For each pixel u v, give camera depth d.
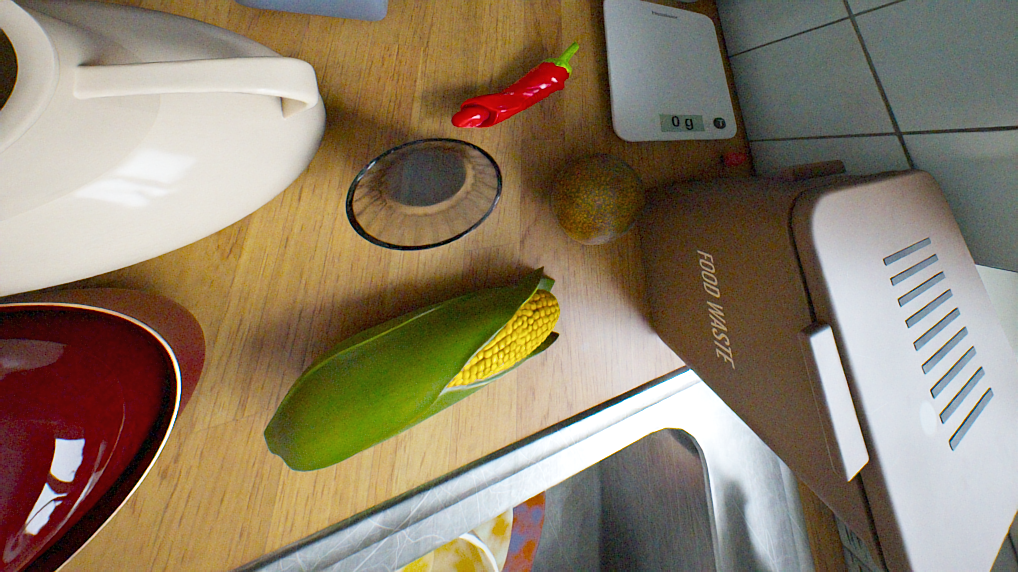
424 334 0.172
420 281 0.214
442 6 0.287
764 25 0.402
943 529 0.127
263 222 0.191
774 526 0.260
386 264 0.209
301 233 0.196
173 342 0.130
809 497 0.284
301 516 0.161
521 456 0.204
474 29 0.293
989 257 0.225
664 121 0.334
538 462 0.208
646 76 0.345
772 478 0.272
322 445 0.137
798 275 0.155
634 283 0.279
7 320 0.114
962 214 0.239
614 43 0.340
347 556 0.162
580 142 0.302
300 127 0.147
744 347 0.186
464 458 0.195
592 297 0.259
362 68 0.242
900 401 0.140
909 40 0.277
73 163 0.083
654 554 0.281
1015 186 0.219
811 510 0.280
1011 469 0.158
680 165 0.346
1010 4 0.230
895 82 0.282
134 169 0.098
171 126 0.105
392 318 0.202
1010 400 0.177
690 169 0.350
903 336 0.156
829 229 0.158
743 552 0.243
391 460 0.181
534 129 0.286
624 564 0.308
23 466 0.095
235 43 0.137
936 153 0.254
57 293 0.131
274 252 0.189
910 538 0.119
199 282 0.172
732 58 0.440
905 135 0.272
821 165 0.229
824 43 0.337
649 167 0.327
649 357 0.263
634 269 0.283
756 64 0.406
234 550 0.150
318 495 0.166
